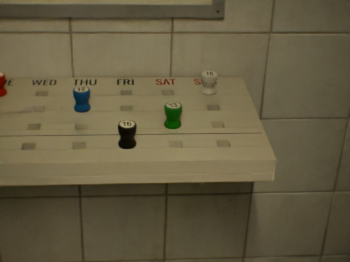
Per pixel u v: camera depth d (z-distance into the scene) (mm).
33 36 917
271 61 967
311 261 1190
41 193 1062
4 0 874
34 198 1067
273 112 1014
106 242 1128
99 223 1104
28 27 909
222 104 884
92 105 869
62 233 1109
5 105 861
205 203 1099
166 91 921
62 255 1135
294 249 1171
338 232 1158
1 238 1104
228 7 917
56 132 800
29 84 922
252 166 761
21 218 1085
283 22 936
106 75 958
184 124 829
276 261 1184
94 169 746
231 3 914
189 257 1161
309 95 1003
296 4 923
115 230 1115
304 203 1116
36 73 947
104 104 873
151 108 867
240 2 914
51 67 944
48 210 1081
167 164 750
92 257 1143
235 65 966
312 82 992
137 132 806
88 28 917
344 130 1043
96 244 1128
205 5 901
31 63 938
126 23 917
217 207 1106
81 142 781
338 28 947
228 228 1133
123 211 1095
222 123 841
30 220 1089
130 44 935
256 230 1140
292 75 982
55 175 746
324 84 995
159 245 1141
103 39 928
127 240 1129
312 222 1141
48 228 1101
